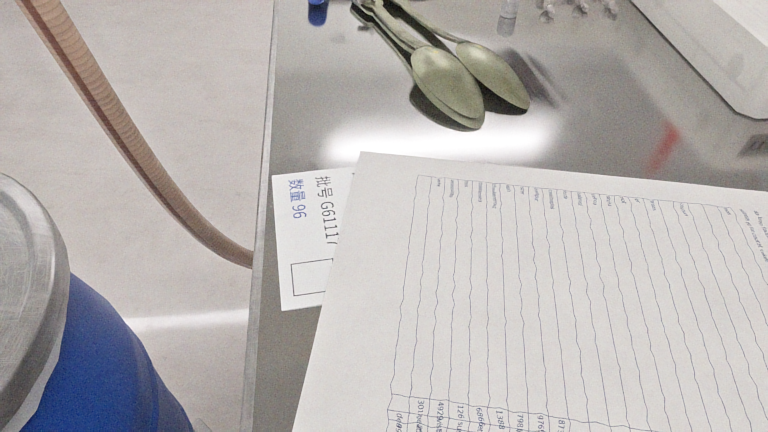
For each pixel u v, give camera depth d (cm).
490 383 23.5
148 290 122.6
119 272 126.1
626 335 25.2
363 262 28.0
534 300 26.6
